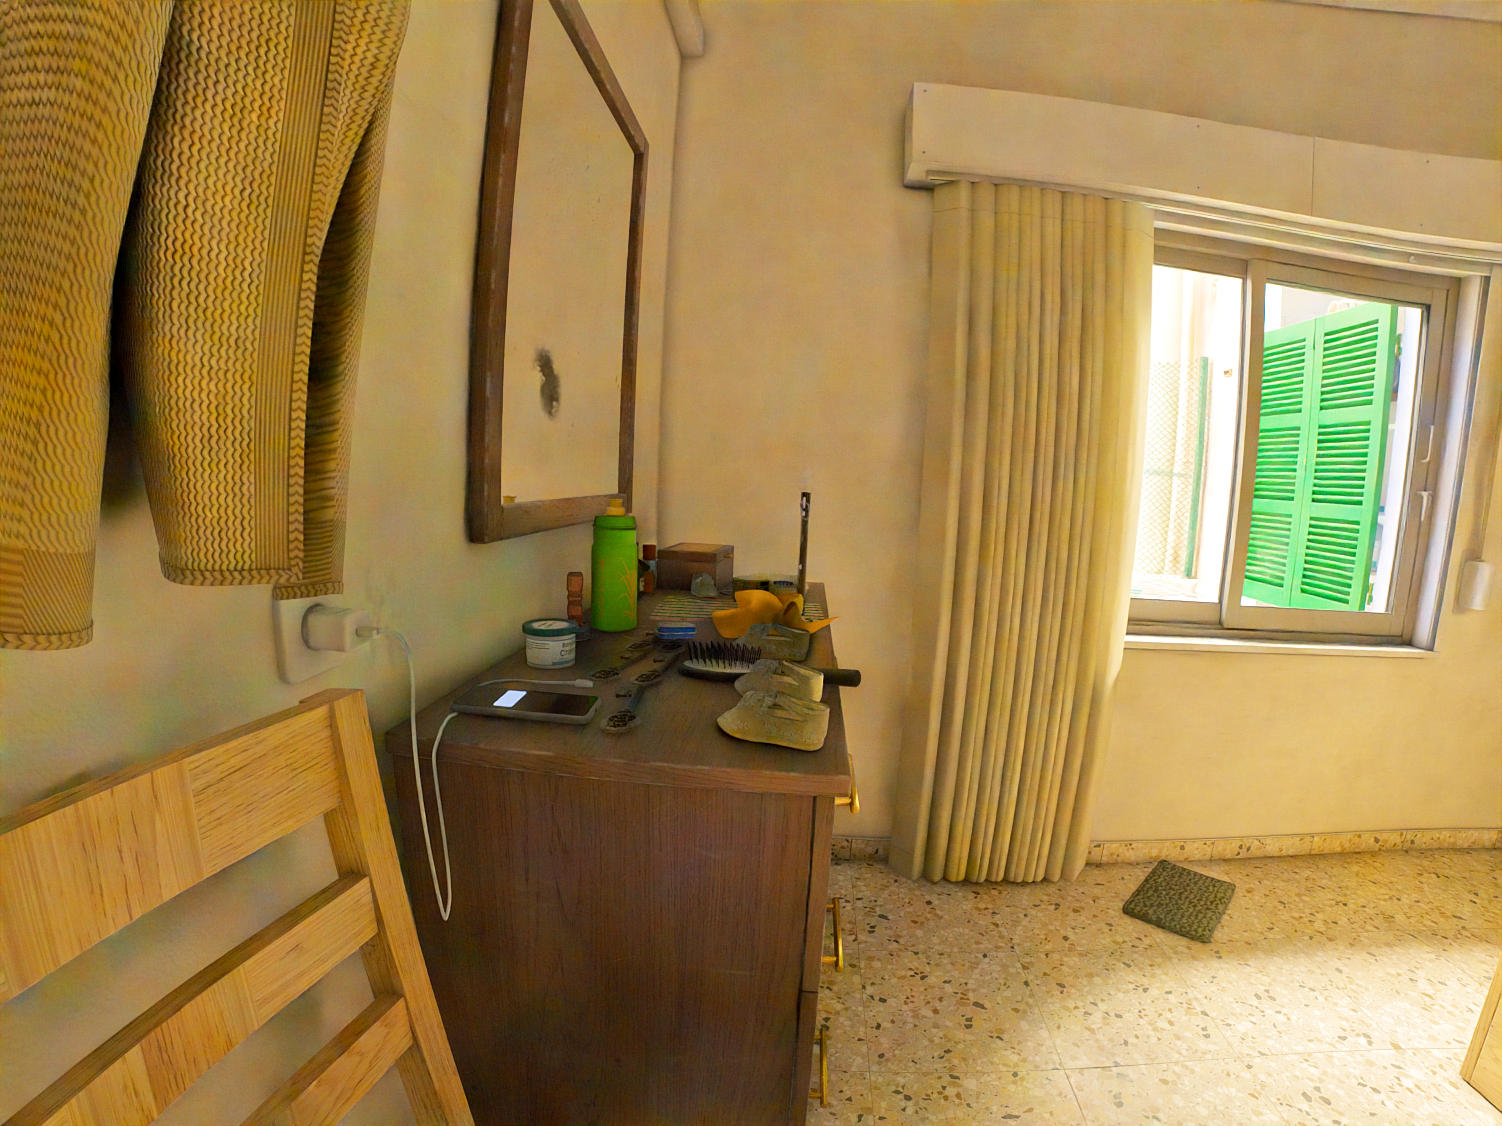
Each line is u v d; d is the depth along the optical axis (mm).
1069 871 1871
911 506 1879
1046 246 1623
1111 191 1596
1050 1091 1140
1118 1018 1326
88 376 254
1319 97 1614
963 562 1758
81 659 315
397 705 670
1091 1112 1081
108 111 237
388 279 595
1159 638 1907
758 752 644
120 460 334
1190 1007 1336
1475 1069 1058
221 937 412
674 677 871
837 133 1729
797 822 622
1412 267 1707
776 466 1883
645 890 642
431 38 589
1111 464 1698
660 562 1520
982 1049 1264
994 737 1815
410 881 659
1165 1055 1203
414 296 645
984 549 1756
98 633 325
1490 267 1631
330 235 409
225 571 329
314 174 328
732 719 672
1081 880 1908
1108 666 1769
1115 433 1691
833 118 1722
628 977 661
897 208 1754
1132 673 1915
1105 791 1976
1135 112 1515
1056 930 1669
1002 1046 1270
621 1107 694
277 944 369
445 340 719
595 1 1019
